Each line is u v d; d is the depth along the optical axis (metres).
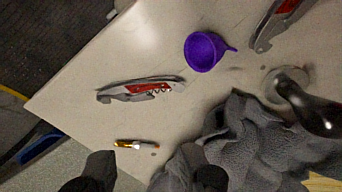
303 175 0.298
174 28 0.208
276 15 0.186
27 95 1.405
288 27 0.193
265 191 0.293
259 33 0.209
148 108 0.272
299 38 0.218
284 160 0.241
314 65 0.239
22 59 1.243
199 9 0.198
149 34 0.211
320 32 0.216
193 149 0.090
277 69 0.235
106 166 0.080
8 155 1.151
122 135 0.302
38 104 0.263
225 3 0.195
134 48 0.220
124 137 0.305
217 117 0.266
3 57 1.235
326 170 0.284
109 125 0.289
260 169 0.265
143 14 0.199
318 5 0.201
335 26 0.214
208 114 0.255
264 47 0.205
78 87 0.249
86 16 1.099
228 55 0.228
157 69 0.236
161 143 0.316
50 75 1.311
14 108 1.473
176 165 0.266
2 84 1.349
